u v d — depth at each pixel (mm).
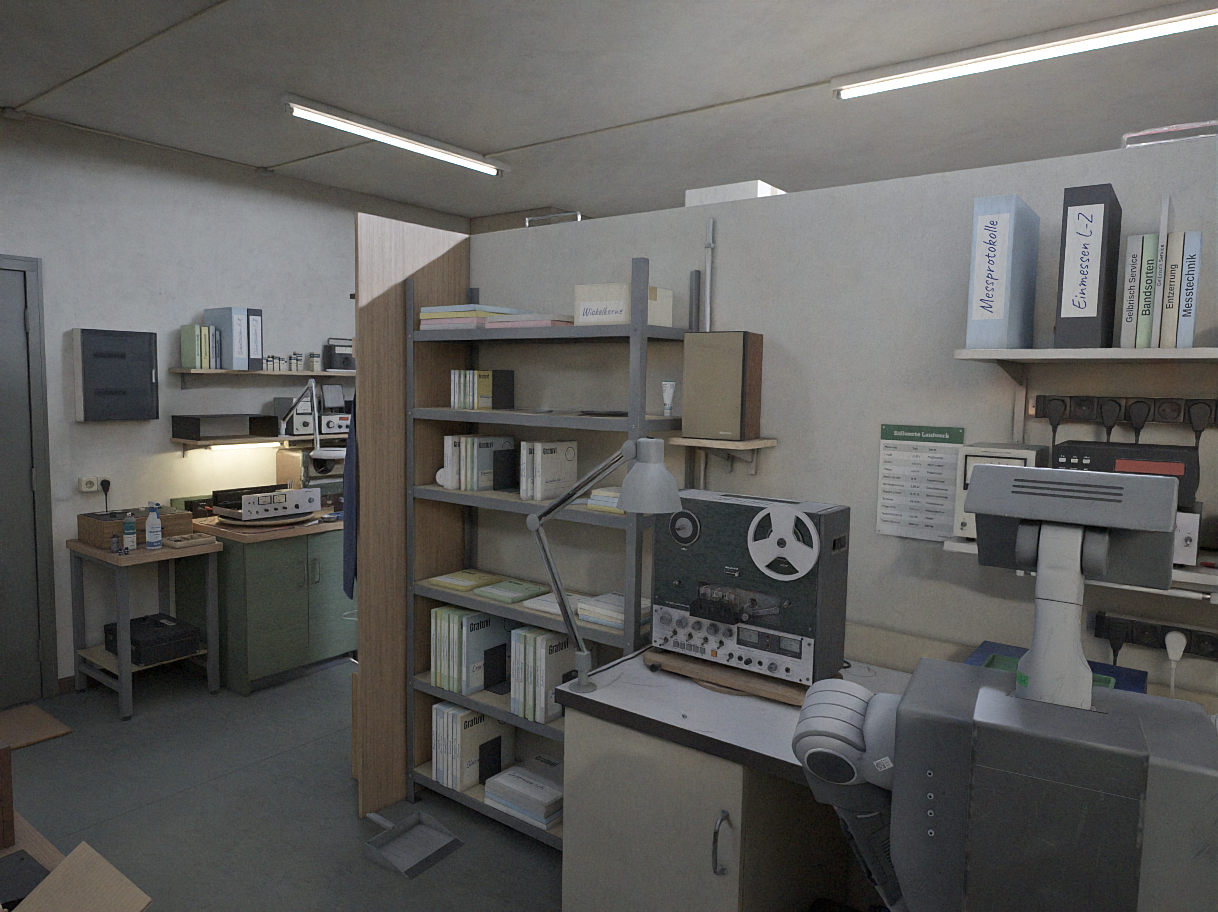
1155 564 852
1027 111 3350
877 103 3289
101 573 4024
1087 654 1919
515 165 4349
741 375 2199
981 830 720
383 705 2907
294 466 4583
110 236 3956
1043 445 1853
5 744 1287
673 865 1852
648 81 3096
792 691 1920
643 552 2678
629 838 1924
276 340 4685
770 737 1746
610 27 2630
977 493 888
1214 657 1738
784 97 3241
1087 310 1613
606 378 2729
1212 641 1753
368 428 2776
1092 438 1888
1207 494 1764
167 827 2789
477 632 2809
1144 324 1607
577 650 2008
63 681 3907
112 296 3981
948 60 2773
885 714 943
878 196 2152
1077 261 1618
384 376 2815
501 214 5616
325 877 2528
